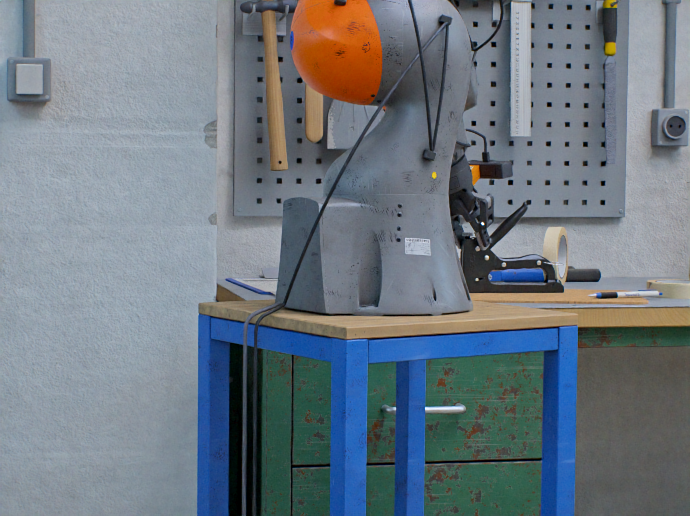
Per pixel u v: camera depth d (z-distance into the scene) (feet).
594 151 10.981
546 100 10.894
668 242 11.194
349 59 7.286
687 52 11.139
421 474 8.443
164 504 9.089
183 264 9.031
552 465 7.477
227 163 10.565
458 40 7.432
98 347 8.966
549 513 7.502
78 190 8.895
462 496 8.953
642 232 11.152
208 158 9.024
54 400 8.936
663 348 11.232
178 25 8.949
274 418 8.714
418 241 7.346
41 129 8.837
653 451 11.262
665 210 11.175
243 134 10.508
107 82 8.891
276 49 10.351
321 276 7.244
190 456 9.102
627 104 11.077
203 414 7.795
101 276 8.947
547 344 7.388
